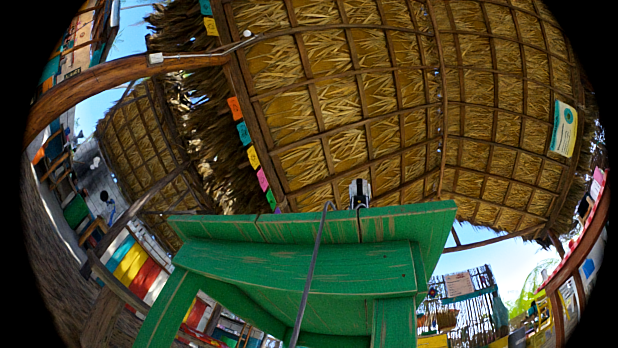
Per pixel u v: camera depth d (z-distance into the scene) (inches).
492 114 88.06
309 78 81.90
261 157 82.23
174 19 40.03
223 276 12.64
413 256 10.89
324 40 75.84
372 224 11.61
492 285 69.49
